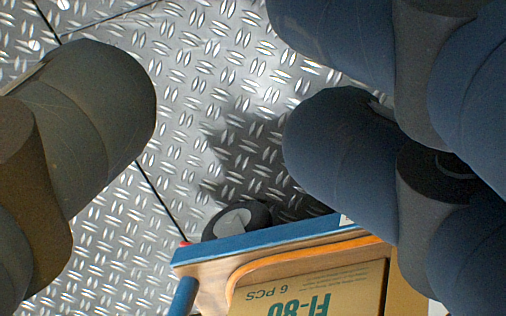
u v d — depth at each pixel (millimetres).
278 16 102
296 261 947
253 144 1071
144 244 1225
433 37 83
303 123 114
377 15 90
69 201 100
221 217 1114
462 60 78
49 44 1046
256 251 953
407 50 87
